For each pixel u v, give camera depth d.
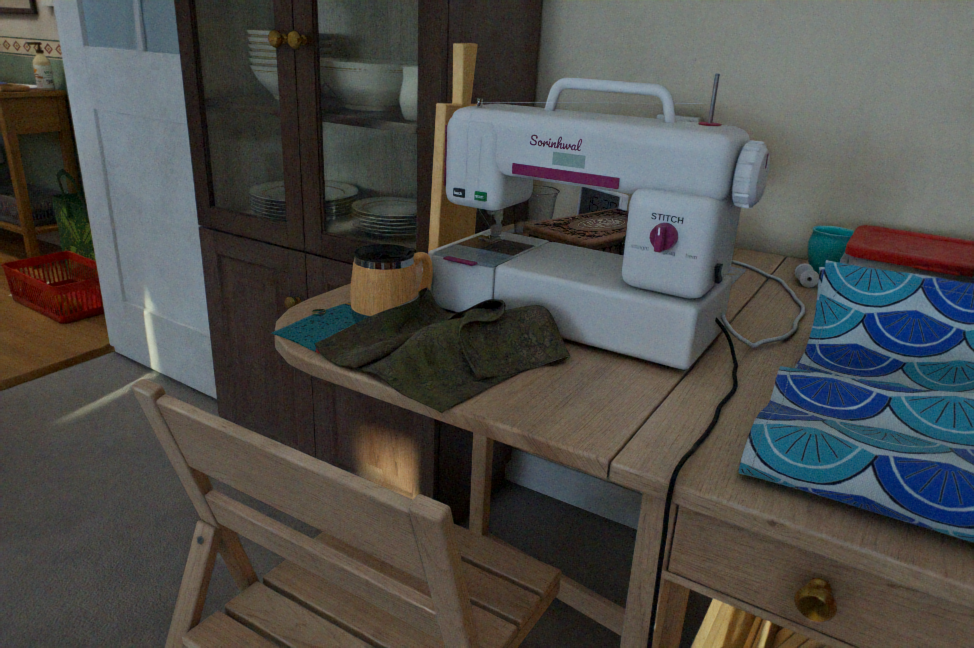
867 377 0.852
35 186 3.654
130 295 2.441
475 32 1.343
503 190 0.983
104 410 2.225
